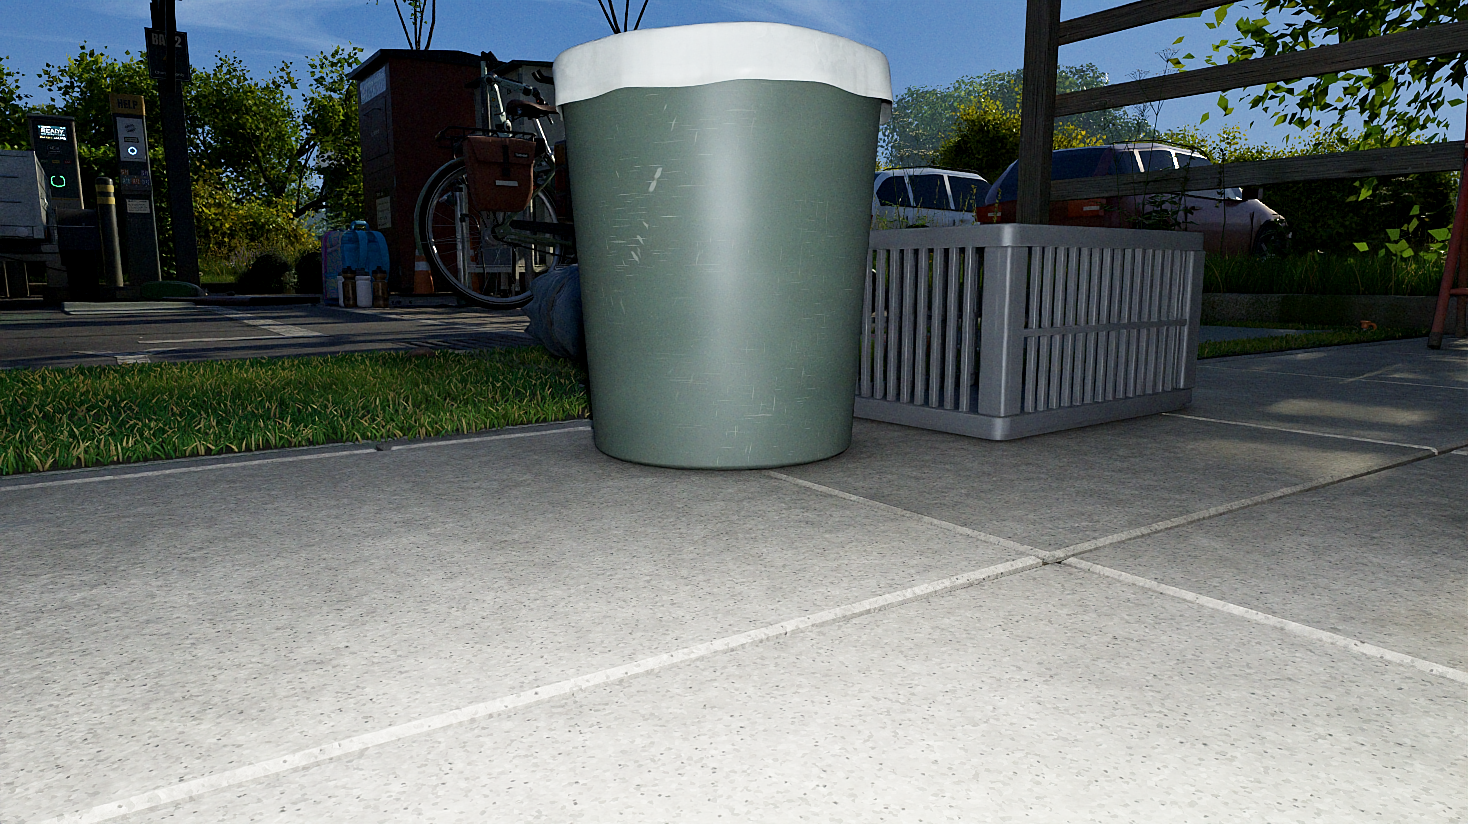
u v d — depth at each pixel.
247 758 0.335
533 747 0.341
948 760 0.331
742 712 0.368
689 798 0.308
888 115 0.891
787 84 0.747
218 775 0.324
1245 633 0.447
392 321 3.343
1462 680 0.401
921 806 0.303
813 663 0.414
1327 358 1.842
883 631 0.451
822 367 0.825
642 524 0.644
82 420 1.003
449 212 7.215
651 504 0.699
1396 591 0.505
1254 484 0.759
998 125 18.527
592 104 0.786
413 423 1.020
